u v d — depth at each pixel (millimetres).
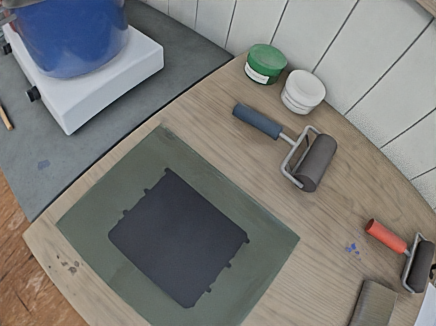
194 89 426
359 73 375
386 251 349
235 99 431
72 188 315
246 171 372
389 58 310
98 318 246
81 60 342
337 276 320
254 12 438
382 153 444
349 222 362
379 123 411
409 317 294
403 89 325
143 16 600
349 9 302
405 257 348
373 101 391
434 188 382
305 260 325
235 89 442
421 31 234
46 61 316
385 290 295
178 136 379
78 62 342
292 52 451
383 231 331
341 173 401
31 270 920
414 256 338
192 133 386
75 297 252
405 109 346
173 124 387
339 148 425
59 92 363
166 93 486
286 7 382
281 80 476
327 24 352
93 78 387
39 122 411
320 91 410
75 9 256
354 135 448
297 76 417
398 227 373
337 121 455
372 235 346
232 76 456
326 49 392
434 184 377
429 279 332
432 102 292
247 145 393
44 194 356
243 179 366
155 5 619
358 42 334
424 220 391
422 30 232
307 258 327
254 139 400
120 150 353
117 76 404
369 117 421
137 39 446
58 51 302
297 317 286
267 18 429
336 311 295
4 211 1007
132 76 439
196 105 411
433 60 247
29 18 228
